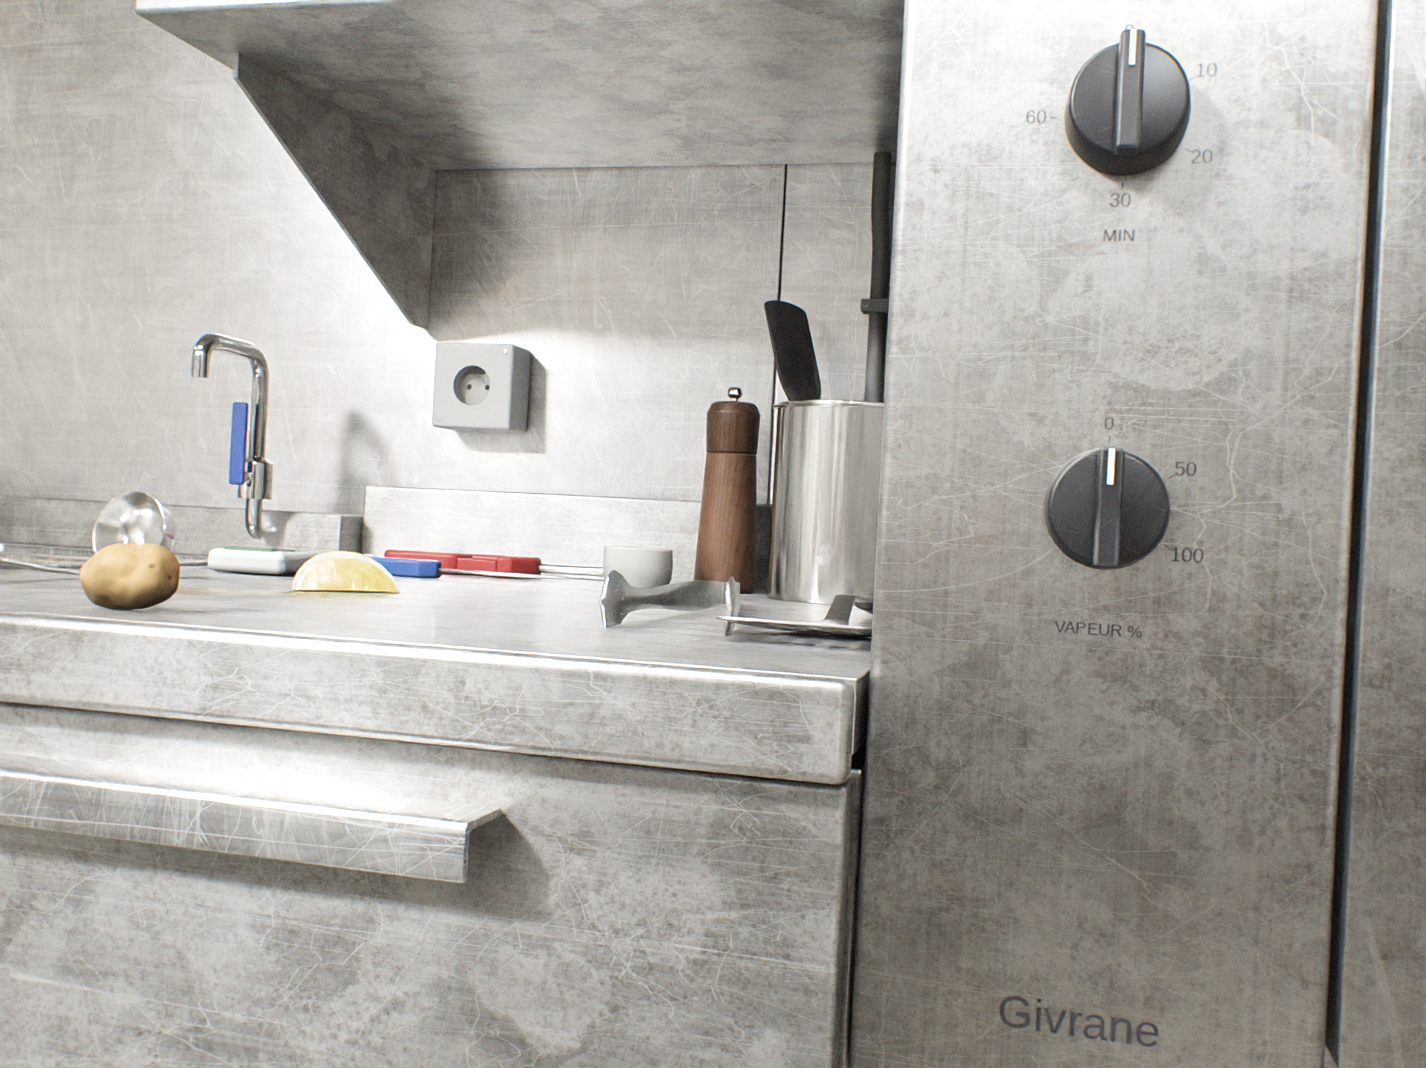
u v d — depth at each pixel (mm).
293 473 1403
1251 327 505
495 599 903
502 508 1307
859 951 538
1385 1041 489
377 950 583
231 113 1429
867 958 537
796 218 1274
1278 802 500
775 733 517
